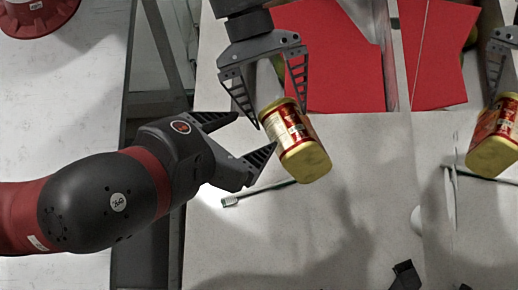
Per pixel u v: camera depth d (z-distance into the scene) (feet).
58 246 2.230
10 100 4.505
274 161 3.923
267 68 4.895
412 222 3.631
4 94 4.535
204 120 2.862
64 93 4.488
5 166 4.257
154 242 6.784
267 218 3.760
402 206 3.725
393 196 3.758
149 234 6.829
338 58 4.549
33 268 3.904
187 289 3.601
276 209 3.781
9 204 2.395
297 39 3.008
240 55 2.999
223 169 2.641
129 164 2.280
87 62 4.595
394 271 3.520
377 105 4.395
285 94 4.291
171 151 2.353
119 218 2.193
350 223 3.705
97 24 4.750
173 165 2.366
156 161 2.380
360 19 5.041
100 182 2.174
